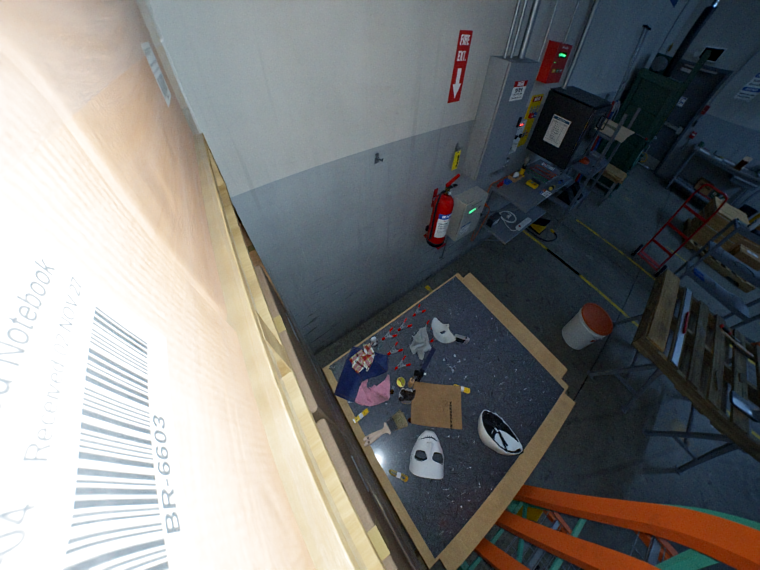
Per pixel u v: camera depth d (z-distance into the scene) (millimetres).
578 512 691
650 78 2644
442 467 1043
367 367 1321
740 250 2543
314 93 782
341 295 1681
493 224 2376
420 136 1210
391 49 837
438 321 1513
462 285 1727
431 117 1173
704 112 3447
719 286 2200
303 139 861
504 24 1051
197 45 519
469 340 1406
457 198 1792
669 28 2786
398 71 912
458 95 1182
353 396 1247
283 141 820
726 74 3108
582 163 2722
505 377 1329
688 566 415
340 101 854
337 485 215
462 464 1071
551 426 1160
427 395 1262
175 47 493
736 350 1265
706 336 1458
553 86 1700
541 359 1397
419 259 2101
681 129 3939
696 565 408
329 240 1276
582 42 1478
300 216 1067
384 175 1230
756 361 1219
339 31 701
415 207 1578
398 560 409
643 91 2825
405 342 1451
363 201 1254
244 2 521
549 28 1201
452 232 1996
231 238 279
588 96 1698
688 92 3621
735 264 1944
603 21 1545
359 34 741
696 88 3494
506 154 1617
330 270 1437
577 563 542
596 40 1662
